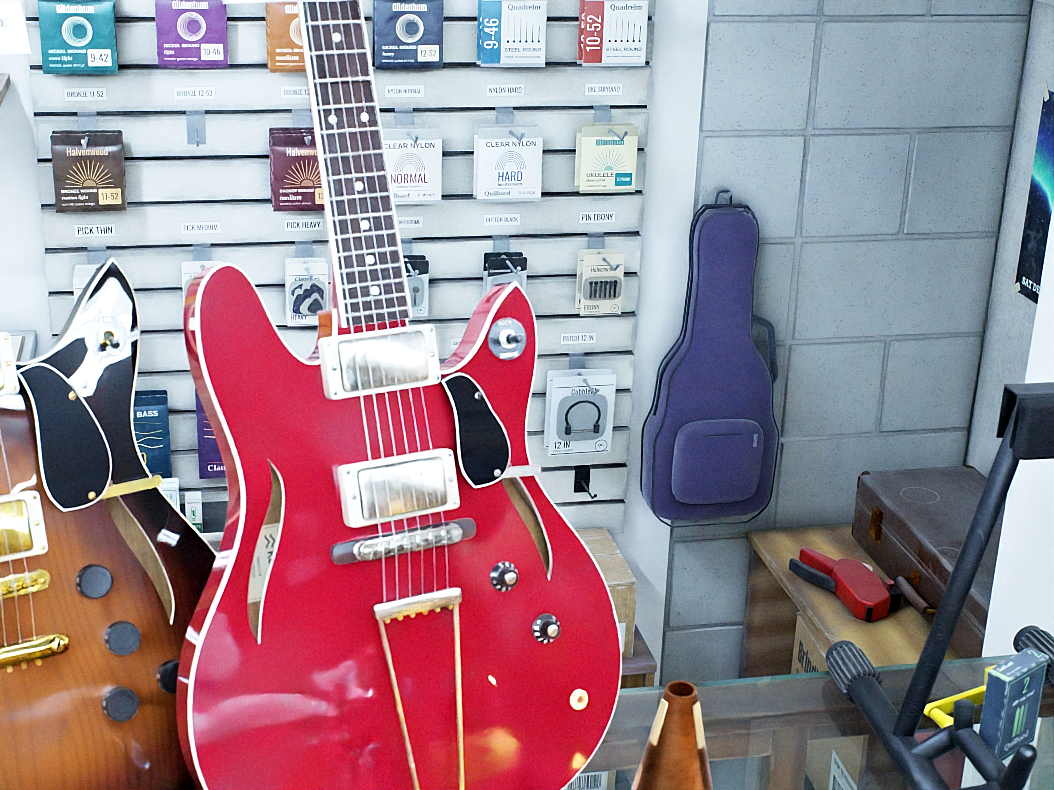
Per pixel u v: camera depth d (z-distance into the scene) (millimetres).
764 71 2824
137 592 1222
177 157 2666
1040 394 1407
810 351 3052
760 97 2841
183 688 1172
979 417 3159
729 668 3286
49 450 1183
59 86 2568
